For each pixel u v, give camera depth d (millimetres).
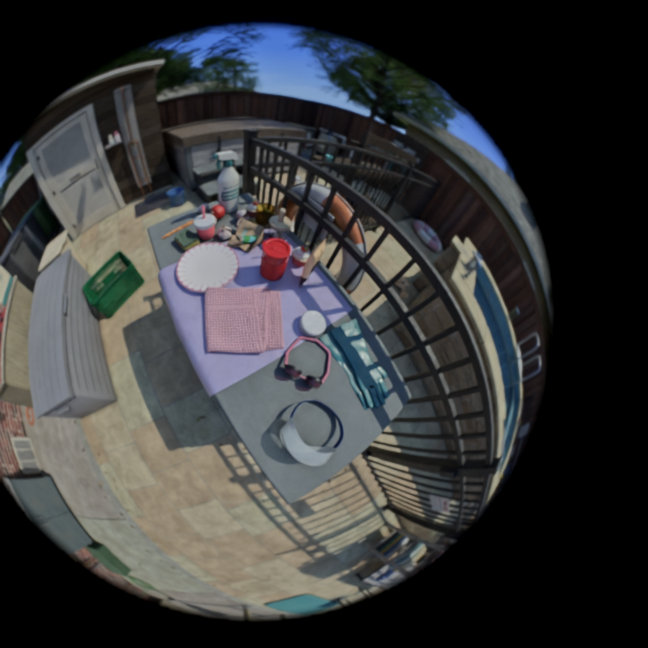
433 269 307
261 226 654
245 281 598
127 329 1474
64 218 1548
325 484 1051
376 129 2033
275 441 419
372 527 753
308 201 609
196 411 1264
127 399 1236
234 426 431
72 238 2016
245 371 488
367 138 795
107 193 1839
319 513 923
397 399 465
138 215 2138
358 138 2636
